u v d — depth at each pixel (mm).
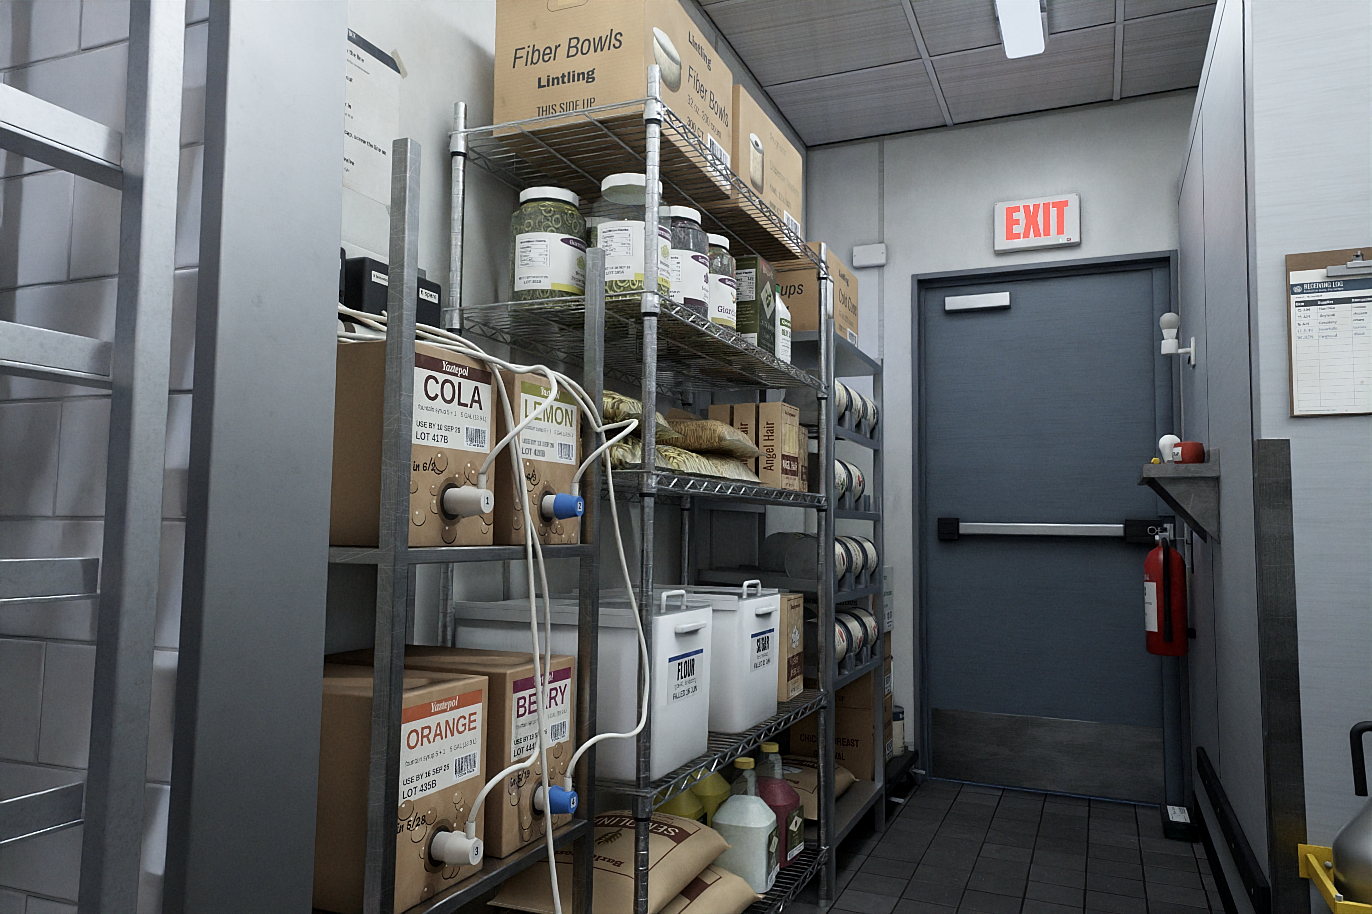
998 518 4040
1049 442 3984
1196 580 3304
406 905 1198
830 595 2810
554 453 1536
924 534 4138
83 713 814
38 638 846
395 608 1156
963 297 4114
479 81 2073
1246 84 2060
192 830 752
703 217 2428
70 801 670
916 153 4213
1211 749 2972
